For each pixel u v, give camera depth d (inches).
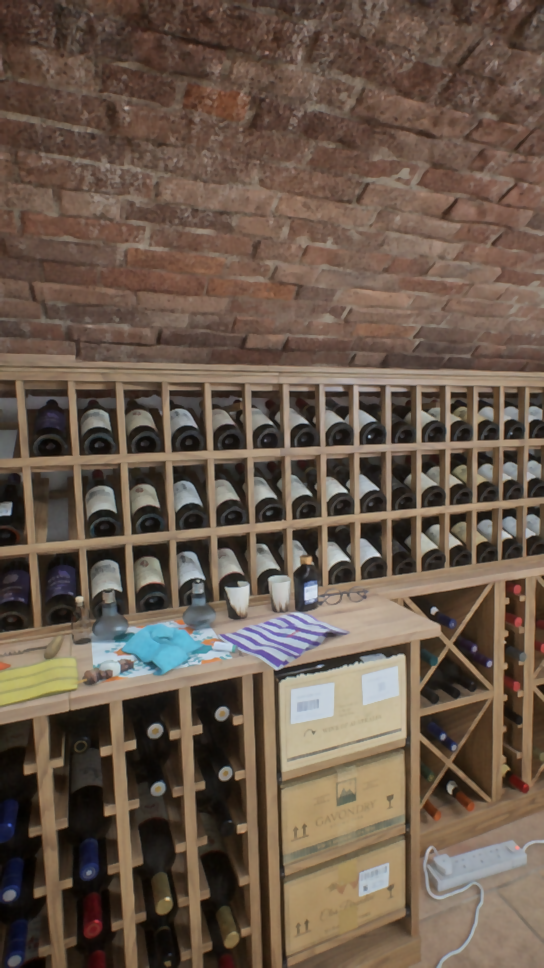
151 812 45.37
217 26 27.50
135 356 54.87
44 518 49.60
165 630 42.65
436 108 34.66
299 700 42.61
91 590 49.88
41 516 49.85
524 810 67.43
